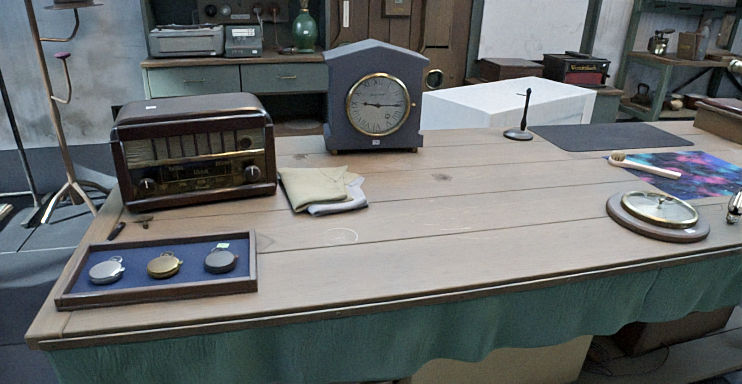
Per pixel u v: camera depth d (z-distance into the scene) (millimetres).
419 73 1096
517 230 842
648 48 2874
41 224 2268
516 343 776
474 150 1229
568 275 726
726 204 968
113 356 588
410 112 1137
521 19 2751
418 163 1131
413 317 682
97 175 2612
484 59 2683
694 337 1358
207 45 2098
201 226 824
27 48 2230
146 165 822
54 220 2311
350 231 824
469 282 694
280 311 628
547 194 989
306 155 1160
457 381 1061
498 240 808
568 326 775
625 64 3036
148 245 735
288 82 2223
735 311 1490
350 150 1201
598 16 2819
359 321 661
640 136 1397
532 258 757
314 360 673
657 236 815
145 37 2126
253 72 2162
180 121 814
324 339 661
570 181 1058
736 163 1215
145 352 602
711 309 877
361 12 2500
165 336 593
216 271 671
